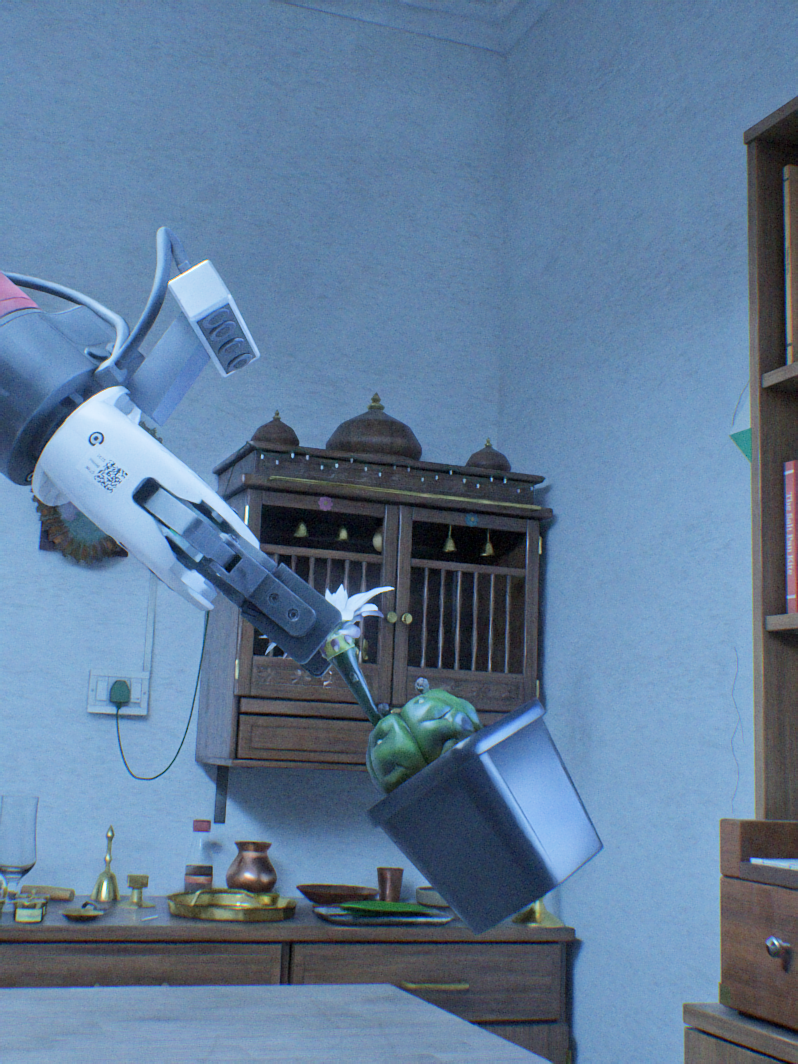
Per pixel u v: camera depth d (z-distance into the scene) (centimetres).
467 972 237.5
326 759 251.8
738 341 223.0
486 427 308.3
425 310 308.1
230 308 68.7
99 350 72.0
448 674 262.7
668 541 236.4
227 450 286.7
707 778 217.9
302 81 307.7
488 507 269.3
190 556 68.2
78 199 285.3
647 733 236.1
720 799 214.0
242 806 274.9
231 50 303.1
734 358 223.5
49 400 68.5
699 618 224.9
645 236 255.4
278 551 255.5
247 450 259.6
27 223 280.8
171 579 64.4
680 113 248.2
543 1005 241.1
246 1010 143.7
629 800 239.2
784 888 138.8
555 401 283.2
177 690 274.5
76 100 288.9
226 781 274.1
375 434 273.8
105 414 67.1
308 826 278.8
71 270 282.1
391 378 302.4
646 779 234.8
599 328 268.6
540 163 302.9
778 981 137.9
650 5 263.2
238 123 300.6
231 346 72.5
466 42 323.1
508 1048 131.3
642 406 249.7
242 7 305.9
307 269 300.1
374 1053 126.3
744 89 229.4
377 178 309.8
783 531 163.9
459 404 307.0
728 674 215.6
